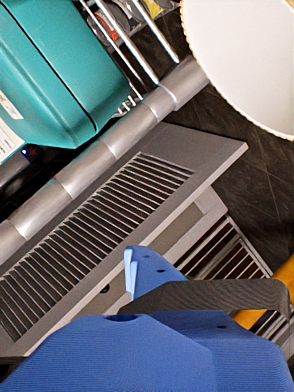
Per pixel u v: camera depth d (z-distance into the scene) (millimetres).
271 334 3774
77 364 67
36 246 3009
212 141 2866
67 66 510
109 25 1275
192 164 2805
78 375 65
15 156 4501
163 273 124
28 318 2576
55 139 547
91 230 2866
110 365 66
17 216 460
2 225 460
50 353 69
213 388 73
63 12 506
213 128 2895
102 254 2666
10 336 2551
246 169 2944
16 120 628
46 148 4564
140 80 525
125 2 1124
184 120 3094
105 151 479
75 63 513
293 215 2914
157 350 73
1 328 2616
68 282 2649
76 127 521
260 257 3699
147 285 118
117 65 537
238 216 3504
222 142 2811
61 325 2448
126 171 3141
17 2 486
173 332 80
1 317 2698
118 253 2577
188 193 2640
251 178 2976
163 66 2827
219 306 94
